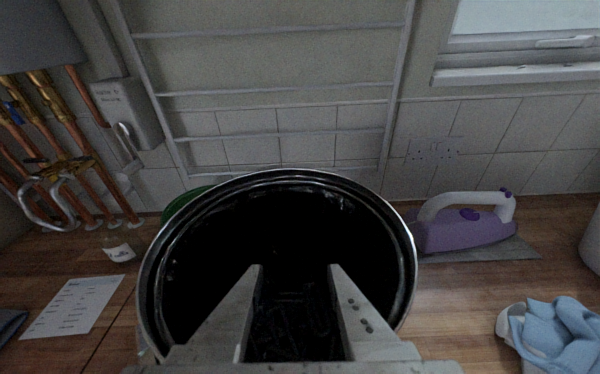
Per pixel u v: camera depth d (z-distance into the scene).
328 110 0.550
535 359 0.351
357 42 0.468
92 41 0.456
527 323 0.375
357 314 0.123
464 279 0.491
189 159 0.621
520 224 0.616
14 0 0.352
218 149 0.605
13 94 0.448
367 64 0.492
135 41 0.434
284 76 0.503
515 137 0.604
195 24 0.444
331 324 0.352
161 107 0.507
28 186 0.463
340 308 0.128
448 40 0.569
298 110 0.548
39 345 0.417
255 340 0.362
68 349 0.410
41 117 0.487
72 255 0.589
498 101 0.546
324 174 0.307
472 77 0.501
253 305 0.137
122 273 0.538
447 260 0.529
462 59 0.586
